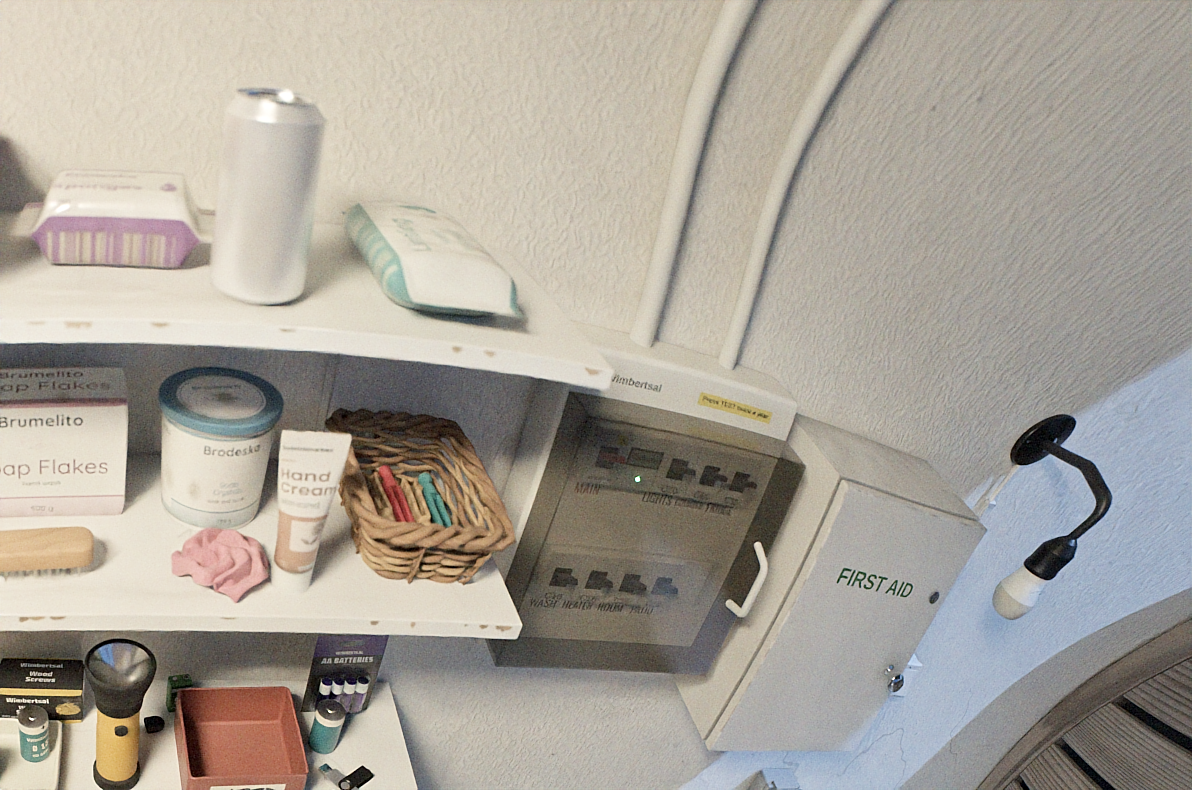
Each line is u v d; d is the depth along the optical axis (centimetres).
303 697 115.1
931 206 66.2
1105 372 80.5
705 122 59.6
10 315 58.4
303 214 55.8
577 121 64.6
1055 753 133.0
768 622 97.4
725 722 108.1
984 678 125.8
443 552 80.1
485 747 133.1
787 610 93.4
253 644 115.7
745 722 107.9
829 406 86.6
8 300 60.0
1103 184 66.3
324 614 80.4
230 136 52.2
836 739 112.0
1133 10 58.1
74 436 80.1
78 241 61.9
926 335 76.7
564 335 64.5
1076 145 63.7
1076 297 73.7
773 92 59.2
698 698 114.2
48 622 78.9
